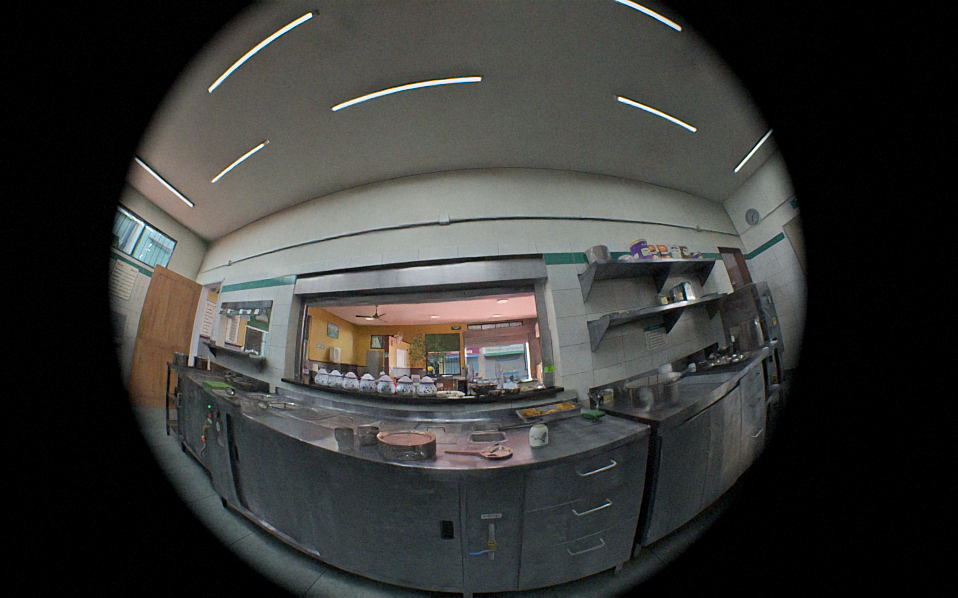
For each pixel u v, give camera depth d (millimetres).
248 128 1012
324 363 6150
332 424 854
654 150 1397
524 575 296
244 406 634
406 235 1753
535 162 1878
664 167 1551
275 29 411
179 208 1345
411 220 1806
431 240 1714
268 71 663
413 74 1046
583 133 1465
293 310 1651
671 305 1042
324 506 467
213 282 1885
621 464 449
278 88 828
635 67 722
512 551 373
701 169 1346
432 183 1954
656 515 319
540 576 282
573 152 1695
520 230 1685
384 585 322
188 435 593
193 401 700
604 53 719
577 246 1592
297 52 638
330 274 1716
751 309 745
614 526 336
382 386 1378
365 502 490
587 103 1169
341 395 1319
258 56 519
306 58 708
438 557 380
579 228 1657
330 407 1258
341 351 7331
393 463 542
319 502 473
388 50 835
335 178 1902
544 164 1890
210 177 1244
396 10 568
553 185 1851
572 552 318
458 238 1700
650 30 403
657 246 1426
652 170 1651
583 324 1372
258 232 2075
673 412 518
